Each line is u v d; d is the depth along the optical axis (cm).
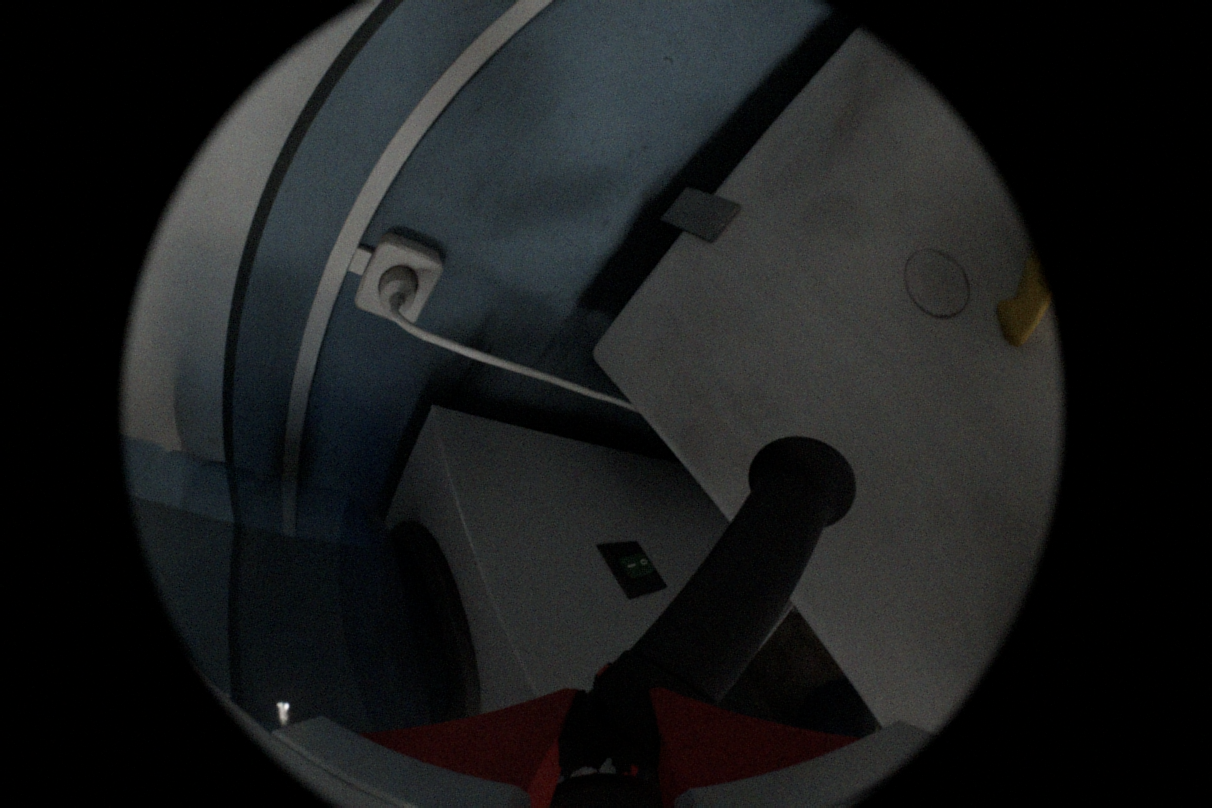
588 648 19.8
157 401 17.3
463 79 18.6
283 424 32.0
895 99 13.9
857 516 16.6
